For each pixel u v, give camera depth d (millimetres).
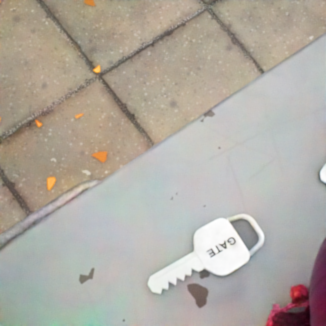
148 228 421
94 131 1390
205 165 432
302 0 1470
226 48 1439
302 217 421
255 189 427
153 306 407
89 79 1424
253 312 405
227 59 1432
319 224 420
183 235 419
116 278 412
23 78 1427
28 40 1453
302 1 1469
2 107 1409
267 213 423
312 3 1467
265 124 440
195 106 1402
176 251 417
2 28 1462
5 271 415
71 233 421
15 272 414
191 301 408
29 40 1453
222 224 419
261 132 438
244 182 429
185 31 1453
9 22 1466
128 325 404
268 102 444
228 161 433
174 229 421
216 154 434
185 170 432
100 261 416
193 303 407
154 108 1402
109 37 1452
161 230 421
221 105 444
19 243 420
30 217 516
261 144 436
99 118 1398
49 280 413
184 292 409
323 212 422
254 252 414
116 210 425
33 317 406
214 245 415
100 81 1422
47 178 1363
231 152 435
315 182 428
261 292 409
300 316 383
